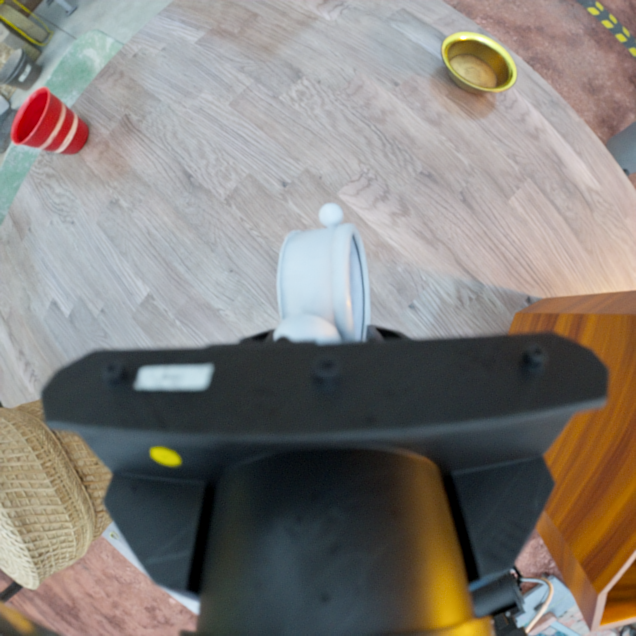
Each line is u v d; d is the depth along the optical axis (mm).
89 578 1731
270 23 403
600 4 828
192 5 408
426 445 58
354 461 53
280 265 114
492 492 60
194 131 441
